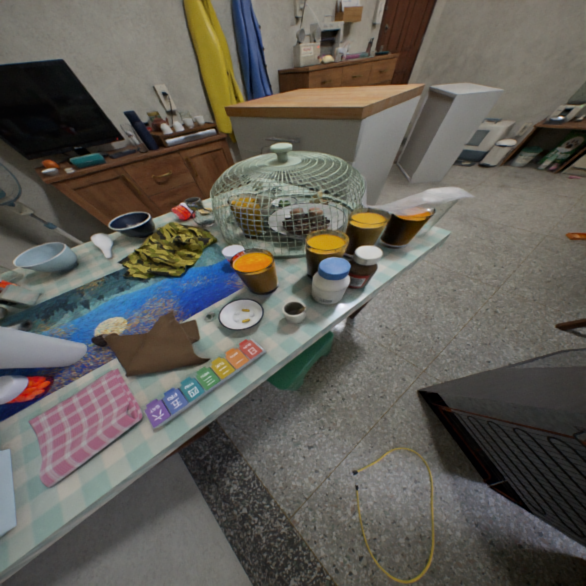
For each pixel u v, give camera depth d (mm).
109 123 1065
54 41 884
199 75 1236
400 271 393
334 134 765
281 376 534
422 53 2126
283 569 586
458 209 1722
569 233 1385
